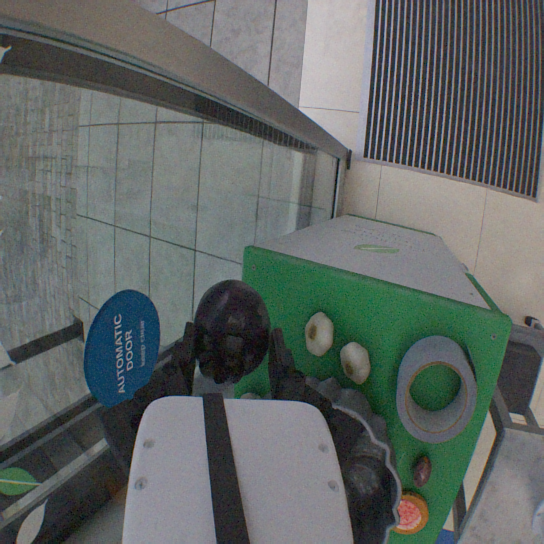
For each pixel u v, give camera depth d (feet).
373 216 4.560
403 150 4.219
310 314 1.533
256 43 4.985
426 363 1.174
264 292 1.630
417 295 1.300
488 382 1.184
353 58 4.343
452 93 3.786
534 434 1.488
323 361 1.534
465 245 4.004
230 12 5.109
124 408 0.516
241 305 0.714
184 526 0.313
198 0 5.361
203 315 0.722
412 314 1.315
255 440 0.439
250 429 0.457
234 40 5.154
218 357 0.710
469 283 1.661
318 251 1.849
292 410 0.511
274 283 1.598
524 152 3.428
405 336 1.340
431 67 3.854
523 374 2.944
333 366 1.514
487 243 3.853
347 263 1.675
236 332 0.699
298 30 4.645
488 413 4.062
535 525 1.433
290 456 0.422
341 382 1.506
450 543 4.476
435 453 1.328
